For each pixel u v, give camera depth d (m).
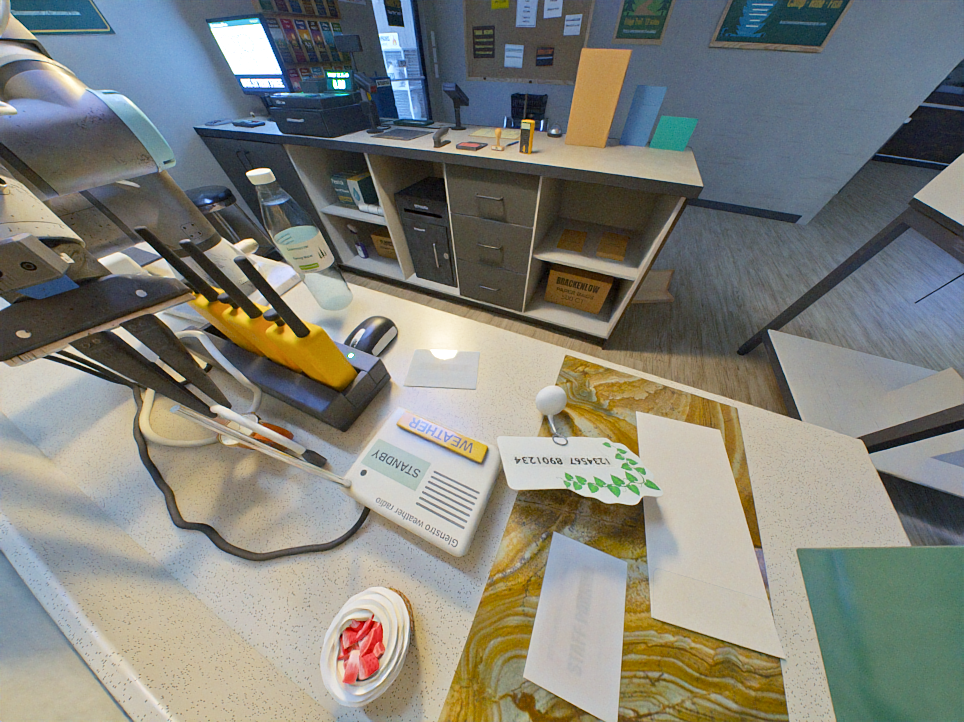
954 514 1.045
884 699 0.156
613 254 1.301
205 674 0.156
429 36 2.871
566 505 0.262
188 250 0.192
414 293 1.977
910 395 1.076
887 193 3.786
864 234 2.805
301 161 1.509
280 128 1.329
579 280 1.526
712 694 0.183
